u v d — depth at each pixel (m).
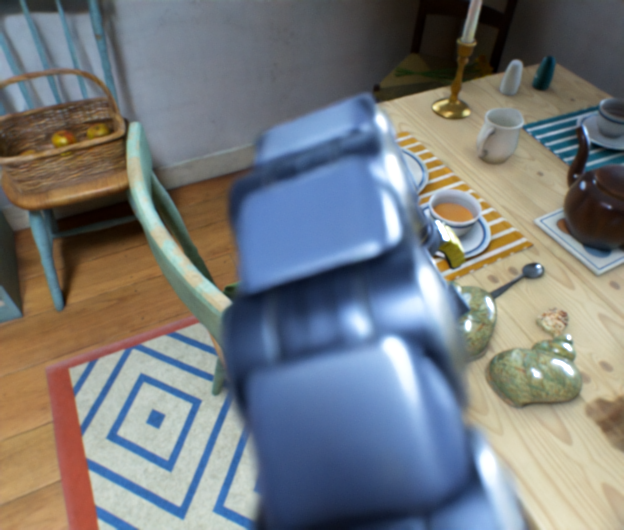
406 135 1.128
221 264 1.872
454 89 1.161
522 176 1.041
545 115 1.201
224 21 1.794
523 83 1.303
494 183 1.023
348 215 0.151
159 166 2.075
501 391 0.689
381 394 0.123
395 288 0.131
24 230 1.972
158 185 0.913
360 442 0.121
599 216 0.825
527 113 1.205
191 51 1.815
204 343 1.632
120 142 1.454
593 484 0.626
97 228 1.773
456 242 0.544
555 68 1.361
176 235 0.996
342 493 0.119
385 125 0.220
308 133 0.199
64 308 1.723
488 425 0.676
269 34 1.901
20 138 1.532
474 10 1.034
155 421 1.452
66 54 1.643
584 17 1.713
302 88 2.125
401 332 0.127
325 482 0.121
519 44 1.999
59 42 1.611
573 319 0.797
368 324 0.132
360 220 0.148
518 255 0.889
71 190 1.455
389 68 2.256
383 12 2.052
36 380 1.538
